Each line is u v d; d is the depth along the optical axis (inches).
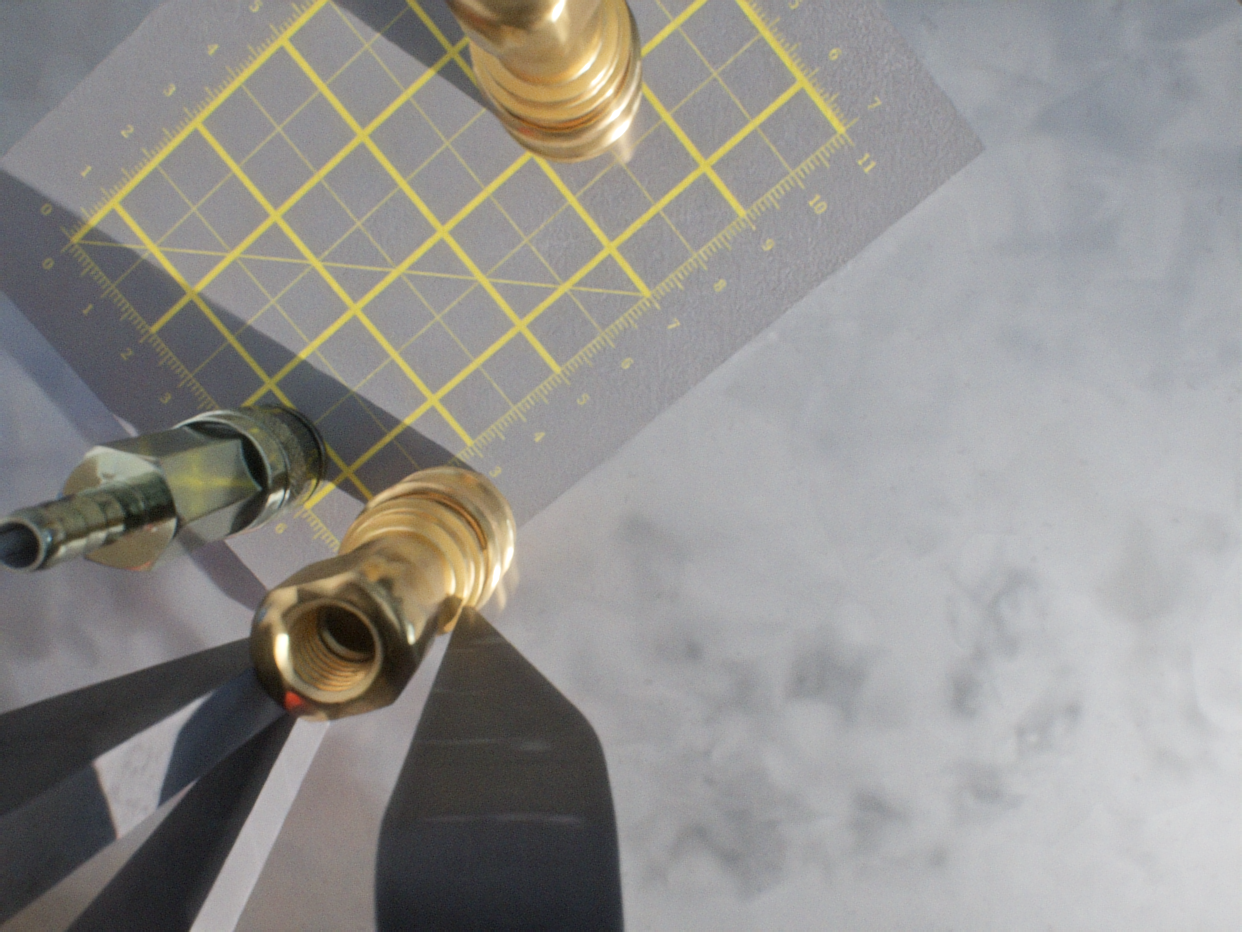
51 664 7.98
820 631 7.56
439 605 5.18
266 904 8.24
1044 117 6.83
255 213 7.11
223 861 4.14
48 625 7.92
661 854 7.95
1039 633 7.46
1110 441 7.19
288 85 6.94
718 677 7.67
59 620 7.91
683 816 7.88
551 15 3.80
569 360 7.16
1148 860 7.72
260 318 7.24
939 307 7.10
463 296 7.12
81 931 3.90
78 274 7.26
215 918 4.07
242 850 4.29
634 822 7.92
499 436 7.28
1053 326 7.07
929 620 7.49
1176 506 7.24
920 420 7.24
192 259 7.19
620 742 7.81
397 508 5.60
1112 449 7.20
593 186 6.94
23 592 7.89
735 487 7.41
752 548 7.48
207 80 6.97
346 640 4.83
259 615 4.28
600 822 2.69
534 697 3.77
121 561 5.31
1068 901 7.82
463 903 2.55
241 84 6.96
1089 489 7.25
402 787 2.94
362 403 7.30
